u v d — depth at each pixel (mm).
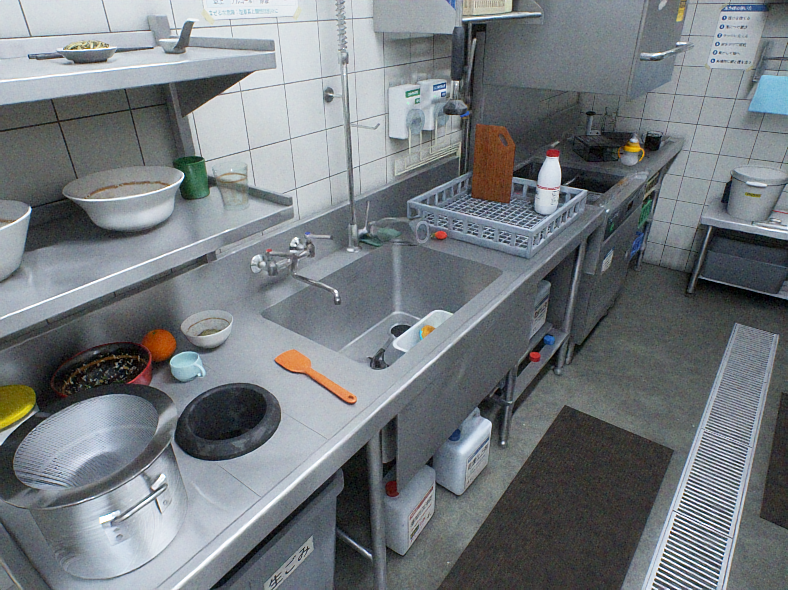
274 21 1357
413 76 1888
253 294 1530
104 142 1111
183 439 996
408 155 1874
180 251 926
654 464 1962
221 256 1410
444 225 1934
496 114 2327
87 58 809
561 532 1718
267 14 1332
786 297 2780
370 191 1866
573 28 1872
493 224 1730
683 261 3294
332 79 1578
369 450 1198
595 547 1669
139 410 844
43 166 1033
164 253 908
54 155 1042
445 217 1996
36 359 1101
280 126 1473
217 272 1410
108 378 1162
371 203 1861
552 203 1968
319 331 1672
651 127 3097
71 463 861
